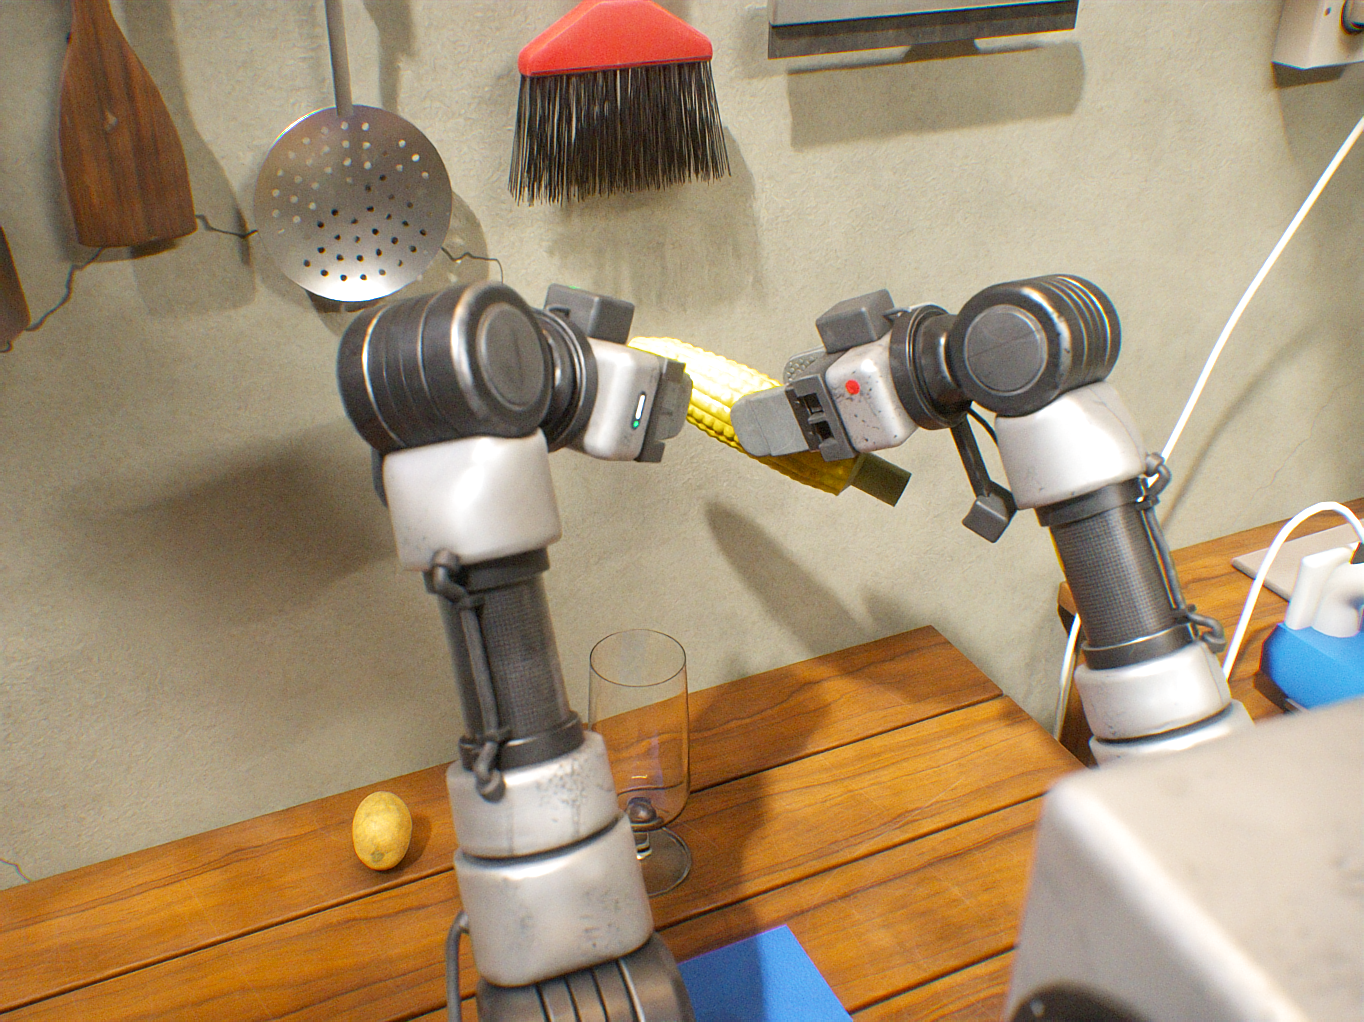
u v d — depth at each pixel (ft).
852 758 3.427
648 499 3.307
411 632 3.189
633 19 2.589
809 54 2.838
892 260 3.291
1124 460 2.257
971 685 3.691
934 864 3.112
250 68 2.473
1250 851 0.981
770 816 3.243
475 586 1.888
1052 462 2.266
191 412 2.719
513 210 2.814
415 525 1.881
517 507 1.877
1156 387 3.902
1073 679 4.221
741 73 2.893
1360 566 3.364
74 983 2.806
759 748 3.457
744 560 3.532
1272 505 4.395
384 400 1.874
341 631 3.105
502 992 1.894
